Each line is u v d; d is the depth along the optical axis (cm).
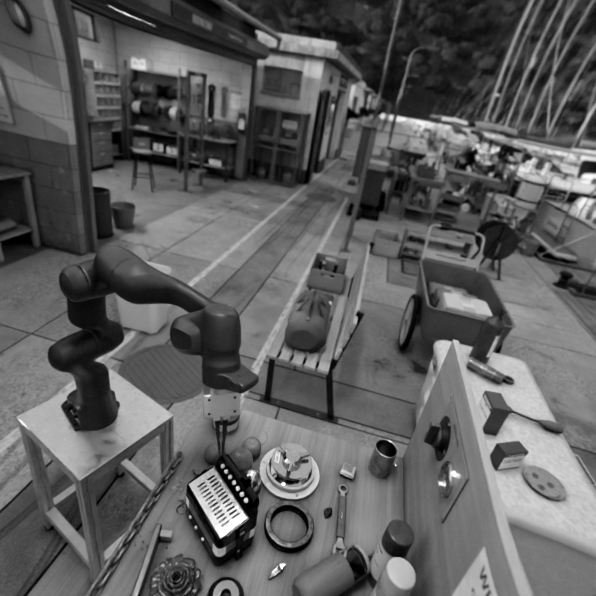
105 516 179.0
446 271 375.7
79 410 135.8
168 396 252.0
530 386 218.7
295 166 834.2
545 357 372.3
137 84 777.6
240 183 819.7
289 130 806.0
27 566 159.8
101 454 131.4
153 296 98.7
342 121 1327.3
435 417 107.1
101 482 193.3
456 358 101.7
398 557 82.5
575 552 146.6
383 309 408.7
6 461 195.6
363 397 280.8
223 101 777.9
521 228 688.5
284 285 422.8
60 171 371.3
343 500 113.9
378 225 696.8
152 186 658.5
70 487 174.2
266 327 342.7
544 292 528.3
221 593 88.2
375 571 92.8
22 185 388.7
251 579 92.5
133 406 152.4
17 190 392.8
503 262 617.8
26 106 349.9
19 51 330.1
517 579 53.5
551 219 886.5
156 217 551.2
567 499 153.9
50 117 349.0
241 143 810.5
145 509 102.6
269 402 260.4
